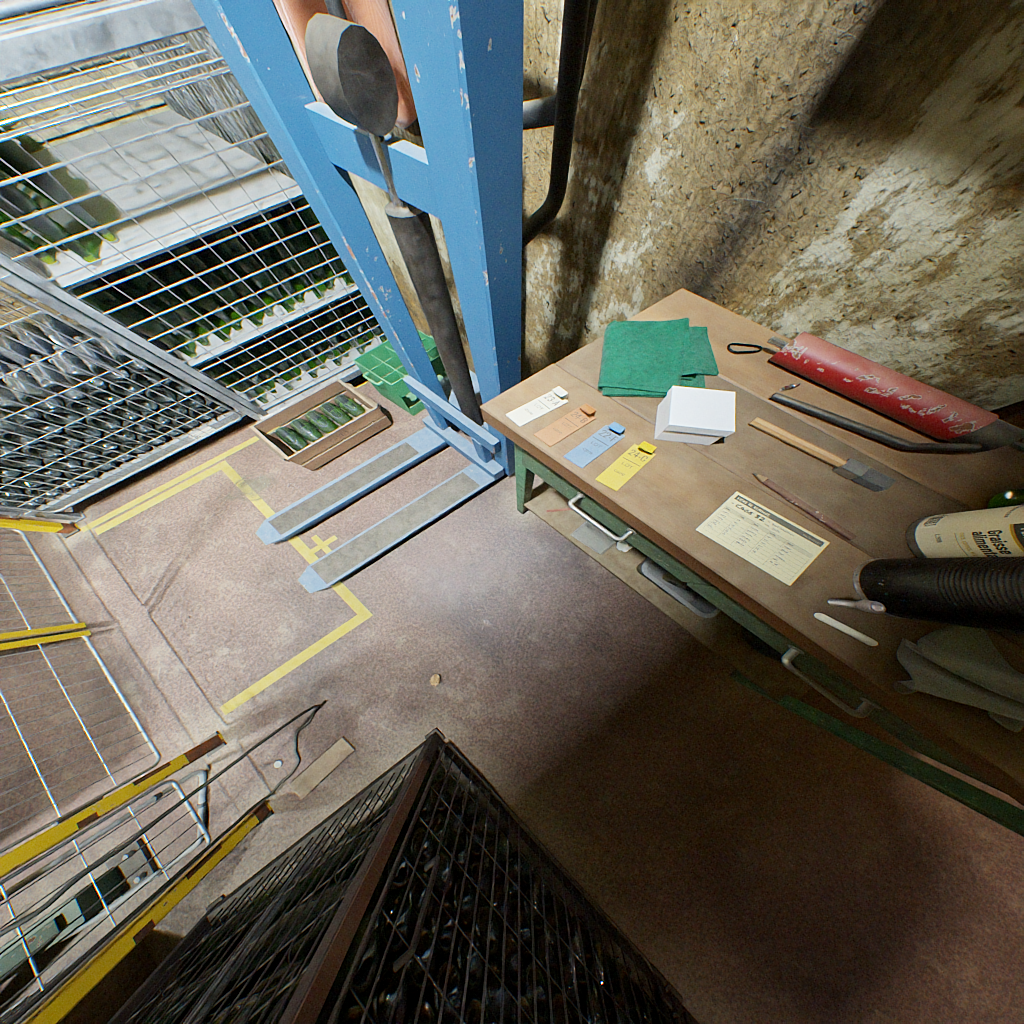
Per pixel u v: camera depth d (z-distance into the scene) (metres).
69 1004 0.553
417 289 0.592
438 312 0.640
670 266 0.531
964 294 0.352
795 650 0.427
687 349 0.454
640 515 0.393
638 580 1.007
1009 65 0.248
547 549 1.269
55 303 0.828
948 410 0.380
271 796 1.011
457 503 1.254
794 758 1.007
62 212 0.881
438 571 1.250
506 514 1.327
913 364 0.426
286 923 0.612
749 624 0.478
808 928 0.872
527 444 0.453
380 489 1.385
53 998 0.549
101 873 0.957
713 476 0.408
